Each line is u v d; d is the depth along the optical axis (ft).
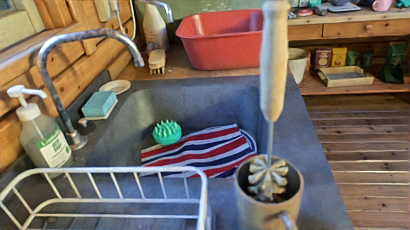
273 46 0.749
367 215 4.442
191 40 2.600
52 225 1.415
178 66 3.023
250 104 2.587
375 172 5.187
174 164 2.356
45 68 1.631
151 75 2.889
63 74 2.171
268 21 0.727
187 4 3.428
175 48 3.553
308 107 7.310
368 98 7.392
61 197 1.576
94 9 2.633
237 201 1.112
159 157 2.481
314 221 1.265
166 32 3.380
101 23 2.765
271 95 0.836
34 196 1.577
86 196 1.563
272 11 0.698
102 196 1.549
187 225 1.339
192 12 3.479
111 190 1.559
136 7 3.514
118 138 2.298
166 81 2.724
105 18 2.706
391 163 5.336
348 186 4.977
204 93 2.617
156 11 3.255
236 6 3.381
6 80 1.512
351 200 4.716
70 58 2.244
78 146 1.922
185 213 1.401
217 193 1.466
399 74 6.717
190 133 2.809
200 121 2.779
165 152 2.573
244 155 2.381
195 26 3.342
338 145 5.934
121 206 1.479
